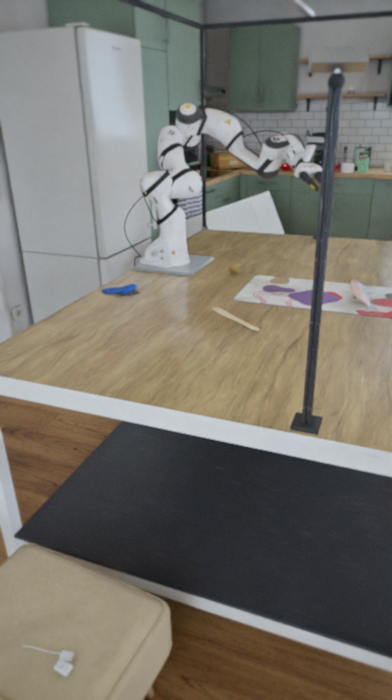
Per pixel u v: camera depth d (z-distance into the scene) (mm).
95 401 1266
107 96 2781
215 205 4696
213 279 2100
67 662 1130
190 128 2221
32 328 1649
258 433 1128
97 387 1290
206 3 5235
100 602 1280
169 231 2190
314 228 5157
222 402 1216
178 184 2108
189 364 1400
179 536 1636
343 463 1093
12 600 1290
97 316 1738
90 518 1714
